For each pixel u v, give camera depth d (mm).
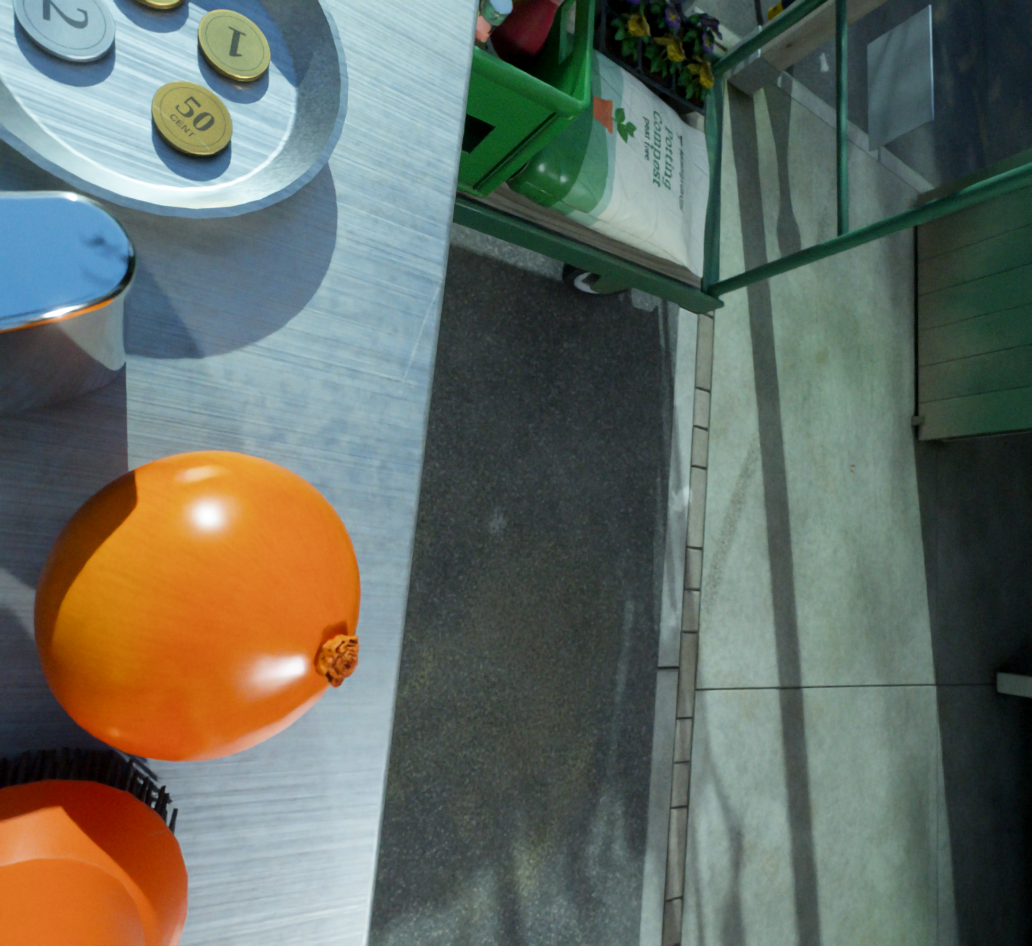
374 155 249
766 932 1603
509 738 1267
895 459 2094
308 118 228
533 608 1319
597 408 1449
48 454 187
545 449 1366
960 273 2117
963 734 2193
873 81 1081
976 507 2370
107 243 125
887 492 2052
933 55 2490
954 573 2244
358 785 227
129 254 127
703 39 1209
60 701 145
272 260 226
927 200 2247
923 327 2191
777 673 1699
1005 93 2837
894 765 1957
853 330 2021
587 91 808
